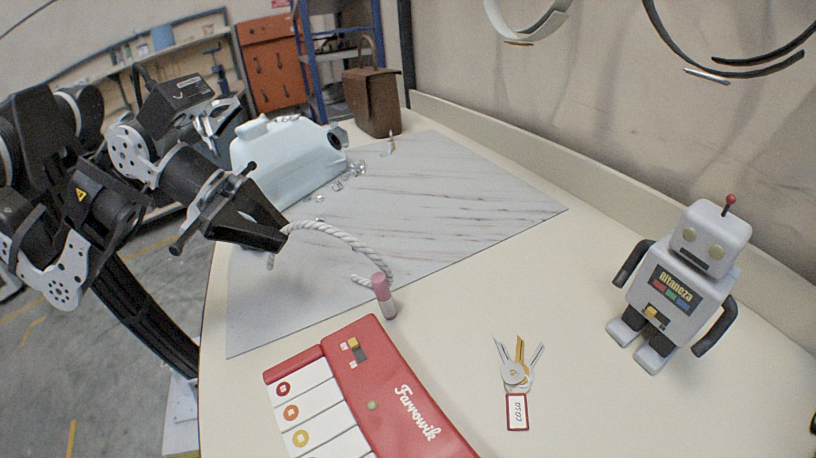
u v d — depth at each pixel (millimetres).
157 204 1739
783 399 183
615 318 295
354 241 267
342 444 177
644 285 242
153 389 805
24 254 103
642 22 332
